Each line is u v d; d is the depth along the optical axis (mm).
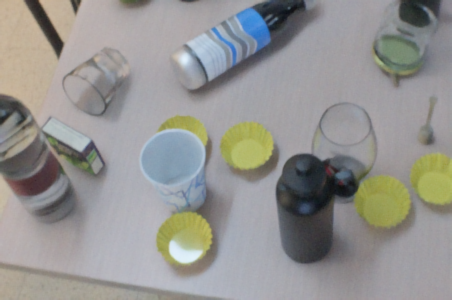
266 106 1164
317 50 1208
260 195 1086
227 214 1077
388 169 1084
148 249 1062
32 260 1073
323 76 1181
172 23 1271
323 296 998
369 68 1179
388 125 1122
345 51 1201
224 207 1083
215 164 1121
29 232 1097
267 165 1110
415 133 1110
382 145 1106
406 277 998
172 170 1097
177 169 1099
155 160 1054
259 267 1030
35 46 2250
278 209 929
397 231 1034
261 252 1041
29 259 1074
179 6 1290
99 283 1062
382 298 987
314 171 869
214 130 1152
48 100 1218
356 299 991
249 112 1161
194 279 1032
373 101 1147
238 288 1018
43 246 1083
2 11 2345
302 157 864
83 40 1275
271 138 1104
